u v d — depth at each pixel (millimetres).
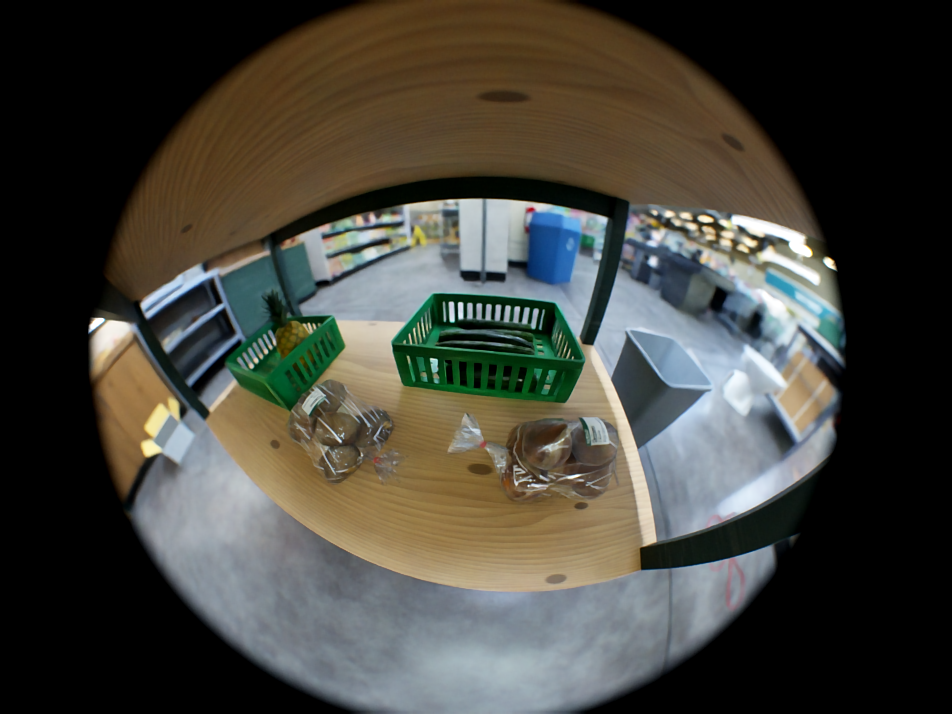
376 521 228
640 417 425
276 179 124
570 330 437
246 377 353
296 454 296
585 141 116
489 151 204
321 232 2086
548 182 352
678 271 1812
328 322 506
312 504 225
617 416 378
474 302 619
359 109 64
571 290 2031
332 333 534
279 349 416
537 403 427
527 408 417
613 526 196
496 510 253
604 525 202
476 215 1689
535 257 2161
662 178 118
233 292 966
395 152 183
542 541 204
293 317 556
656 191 170
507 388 459
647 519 183
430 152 203
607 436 205
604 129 79
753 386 427
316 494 242
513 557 189
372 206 446
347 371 511
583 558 167
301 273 1800
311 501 228
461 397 446
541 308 591
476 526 233
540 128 114
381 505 251
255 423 331
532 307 595
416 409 418
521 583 153
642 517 190
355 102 53
